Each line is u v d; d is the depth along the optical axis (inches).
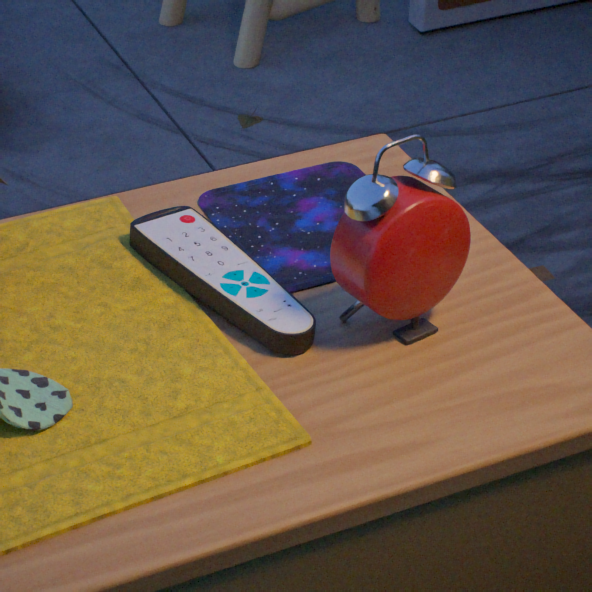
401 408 40.97
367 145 52.83
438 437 39.99
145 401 40.87
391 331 43.85
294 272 46.14
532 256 114.28
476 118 132.14
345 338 43.55
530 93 136.09
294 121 131.43
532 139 129.14
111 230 47.64
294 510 37.65
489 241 47.83
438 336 43.67
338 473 38.79
